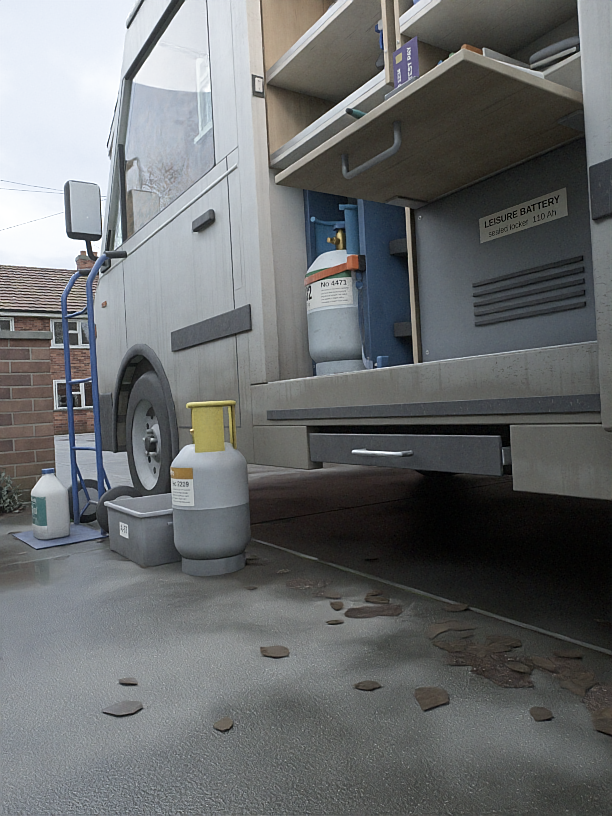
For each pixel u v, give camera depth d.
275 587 1.651
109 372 3.283
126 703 1.021
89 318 2.466
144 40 2.637
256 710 0.981
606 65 0.890
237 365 2.026
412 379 1.335
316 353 1.852
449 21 1.397
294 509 2.900
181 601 1.572
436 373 1.274
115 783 0.806
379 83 1.500
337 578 1.705
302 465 1.719
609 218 0.895
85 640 1.332
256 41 1.899
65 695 1.071
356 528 2.377
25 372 3.642
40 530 2.446
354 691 1.028
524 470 1.102
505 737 0.865
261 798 0.758
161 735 0.920
